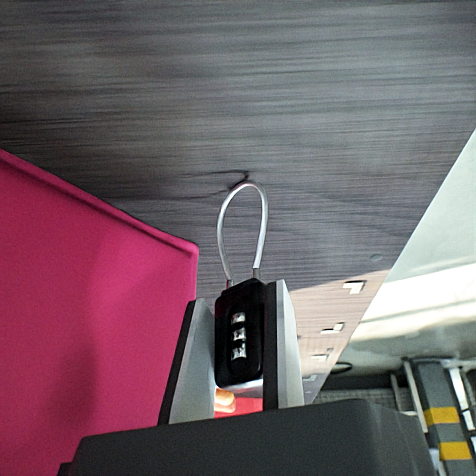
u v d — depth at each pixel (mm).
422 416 2455
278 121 185
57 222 192
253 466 93
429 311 2038
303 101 176
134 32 148
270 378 122
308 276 312
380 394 2891
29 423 147
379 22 148
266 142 195
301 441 93
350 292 335
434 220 1375
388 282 1752
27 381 152
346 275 313
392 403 2901
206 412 146
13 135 186
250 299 166
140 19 144
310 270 304
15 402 147
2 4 138
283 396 115
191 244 263
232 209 238
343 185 224
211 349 165
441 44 156
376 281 323
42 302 169
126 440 111
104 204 225
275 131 190
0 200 175
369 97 176
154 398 191
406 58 161
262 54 157
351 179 220
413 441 94
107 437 114
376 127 190
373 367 2850
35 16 142
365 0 142
